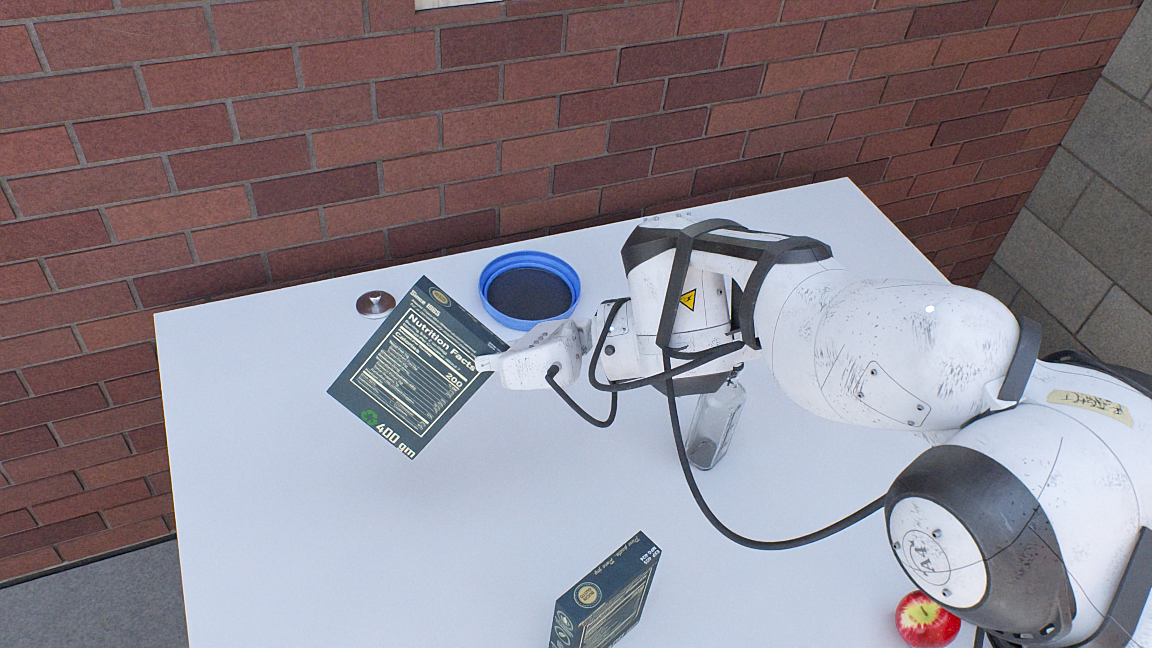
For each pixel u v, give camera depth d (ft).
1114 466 1.604
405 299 3.229
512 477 4.164
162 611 5.956
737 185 6.080
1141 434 1.659
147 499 5.972
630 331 3.064
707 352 2.401
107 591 6.021
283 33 4.048
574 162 5.347
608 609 3.216
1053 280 7.681
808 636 3.731
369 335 4.718
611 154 5.431
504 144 5.024
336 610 3.637
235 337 4.629
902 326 1.829
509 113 4.878
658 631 3.691
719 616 3.761
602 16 4.665
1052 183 7.467
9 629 5.786
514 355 2.963
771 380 4.735
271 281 5.082
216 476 4.033
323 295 4.898
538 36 4.602
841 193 5.985
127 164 4.207
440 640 3.586
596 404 4.517
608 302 3.238
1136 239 6.882
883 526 4.147
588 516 4.050
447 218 5.259
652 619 3.726
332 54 4.222
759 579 3.899
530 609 3.711
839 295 2.042
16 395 4.916
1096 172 7.083
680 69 5.142
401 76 4.474
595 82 4.956
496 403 4.467
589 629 3.194
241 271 4.919
